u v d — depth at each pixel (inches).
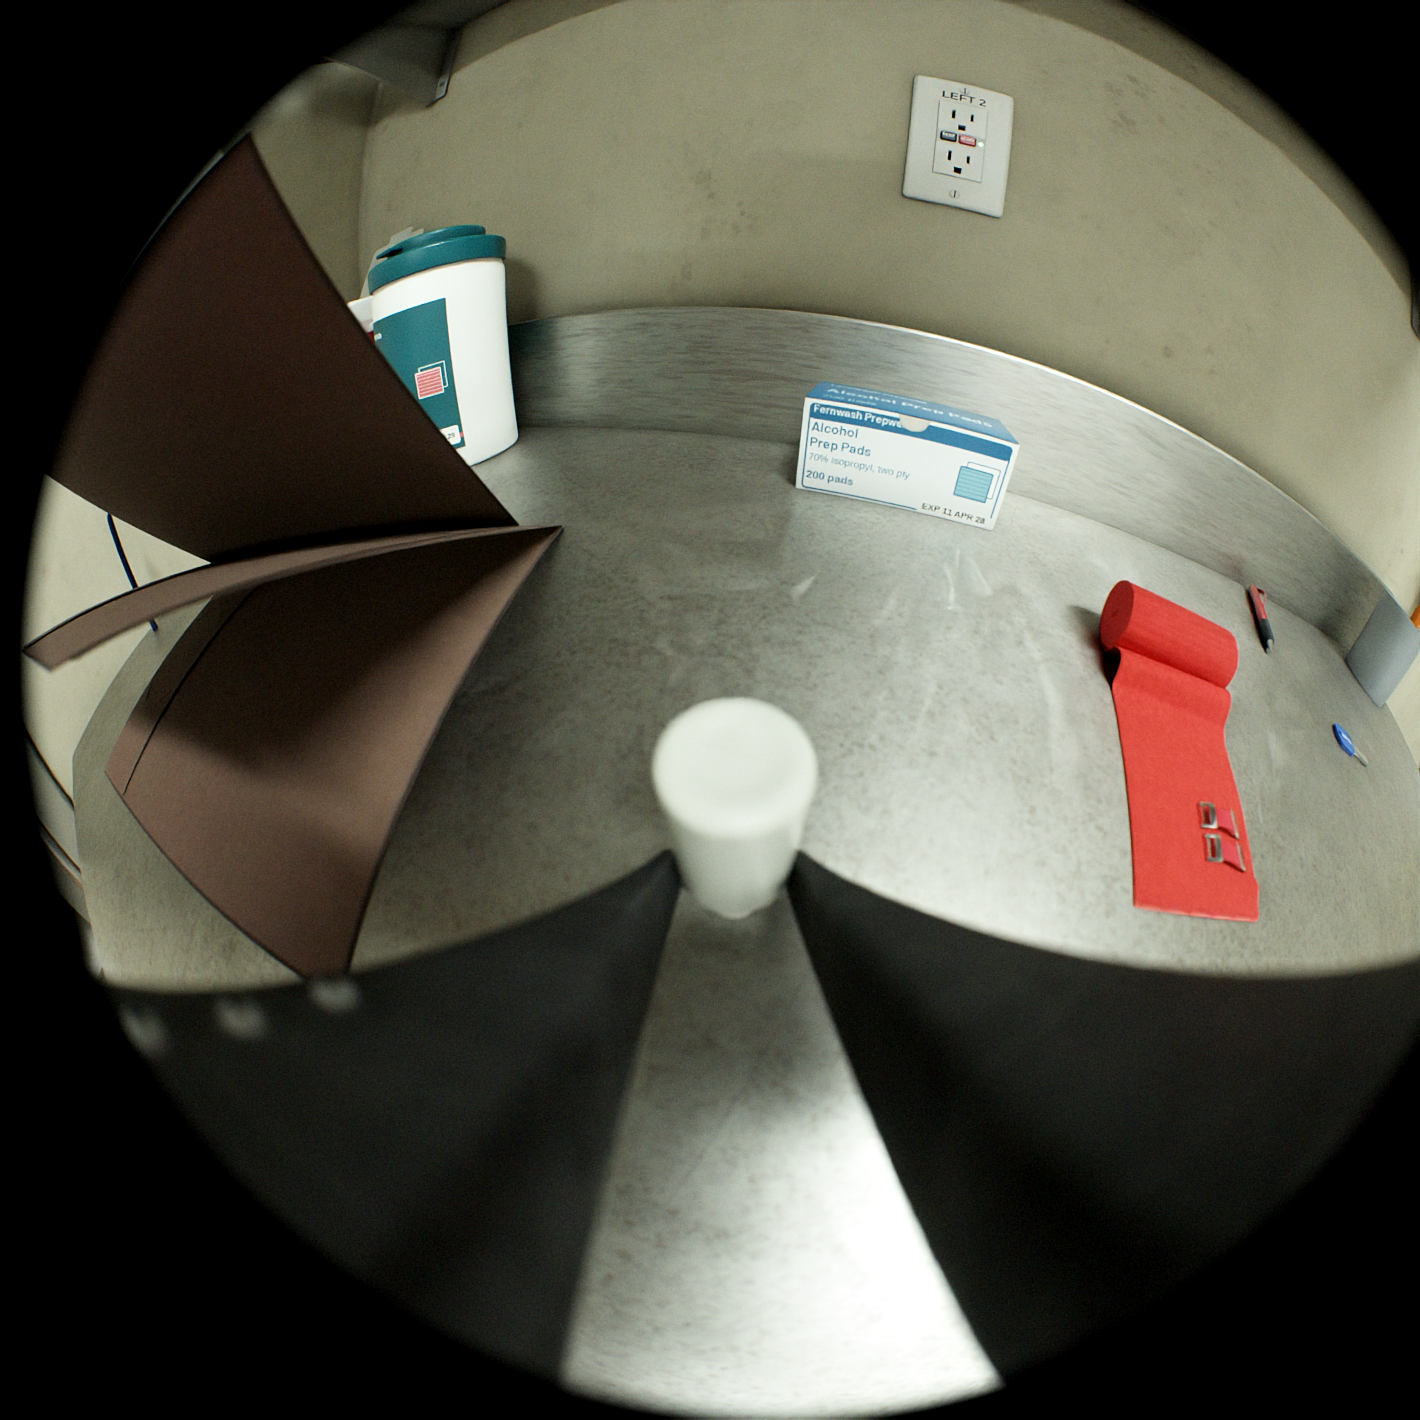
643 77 5.51
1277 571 9.96
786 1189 2.00
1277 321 5.42
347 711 4.78
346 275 9.19
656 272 10.71
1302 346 5.31
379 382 3.47
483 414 10.61
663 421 13.11
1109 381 9.76
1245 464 9.24
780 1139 2.36
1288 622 9.80
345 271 9.00
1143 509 10.96
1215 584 10.35
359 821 3.74
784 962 3.52
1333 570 8.55
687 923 3.71
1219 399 8.42
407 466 5.36
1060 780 5.05
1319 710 6.48
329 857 3.32
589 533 8.36
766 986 3.35
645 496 9.63
